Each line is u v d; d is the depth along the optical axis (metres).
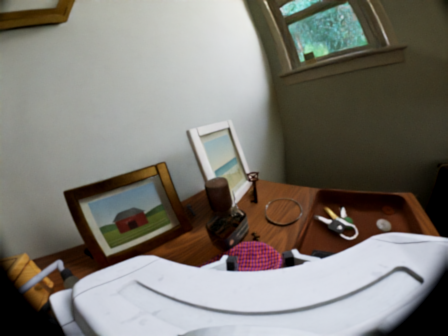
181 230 0.160
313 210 0.143
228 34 0.458
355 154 0.449
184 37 0.306
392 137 0.287
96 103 0.160
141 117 0.226
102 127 0.168
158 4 0.239
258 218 0.176
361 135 0.418
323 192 0.163
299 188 0.223
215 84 0.381
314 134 0.620
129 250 0.100
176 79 0.288
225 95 0.410
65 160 0.111
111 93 0.182
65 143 0.114
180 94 0.295
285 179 0.781
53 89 0.095
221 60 0.411
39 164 0.071
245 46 0.545
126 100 0.204
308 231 0.114
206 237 0.152
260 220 0.170
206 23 0.372
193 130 0.207
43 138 0.082
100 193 0.109
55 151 0.098
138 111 0.222
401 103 0.234
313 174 0.649
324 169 0.593
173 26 0.279
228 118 0.410
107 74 0.173
